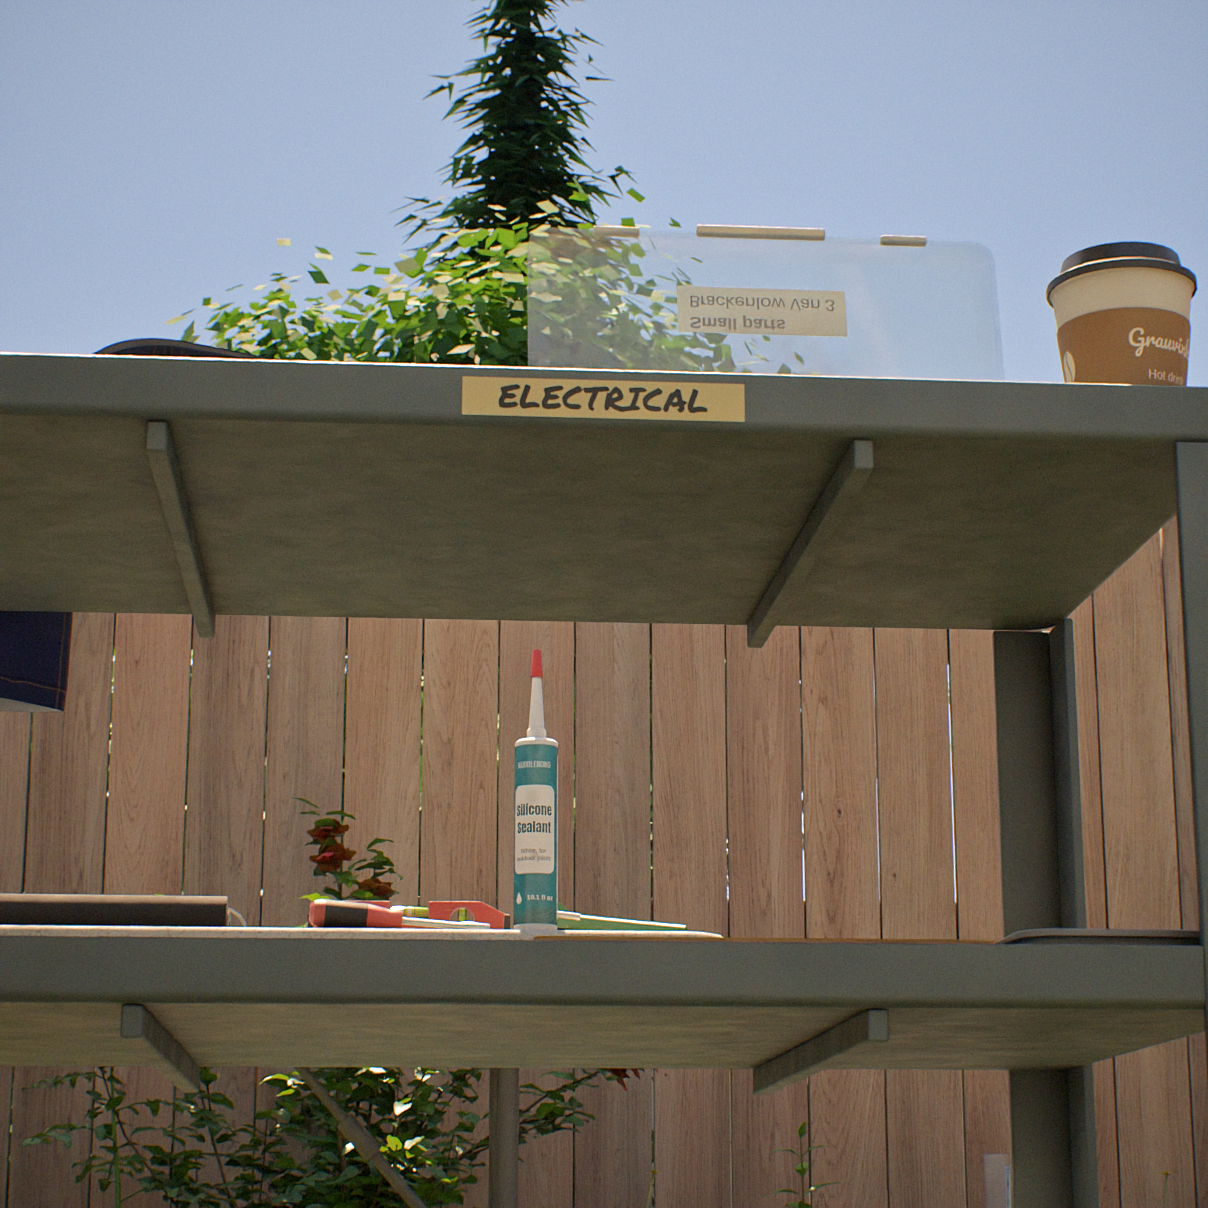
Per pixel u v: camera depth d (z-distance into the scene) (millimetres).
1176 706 5035
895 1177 4771
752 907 4865
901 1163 4778
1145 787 4990
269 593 1840
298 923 4781
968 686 5006
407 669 4912
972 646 5026
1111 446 1514
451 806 4859
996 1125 4812
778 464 1546
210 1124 4261
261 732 4858
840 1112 4792
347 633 4938
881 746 4961
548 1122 4396
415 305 21112
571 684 4936
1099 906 4926
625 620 1920
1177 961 1433
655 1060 1781
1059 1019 1490
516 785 2952
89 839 4783
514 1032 1564
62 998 1376
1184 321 1586
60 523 1665
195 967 1384
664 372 1487
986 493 1606
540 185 44515
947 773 4960
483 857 4842
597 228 1998
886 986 1415
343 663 4904
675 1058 1764
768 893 4874
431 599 1858
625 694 4939
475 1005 1401
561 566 1771
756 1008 1421
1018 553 1742
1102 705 5021
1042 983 1424
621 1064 1815
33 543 1711
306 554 1739
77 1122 4662
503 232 21088
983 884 4917
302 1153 4685
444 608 1883
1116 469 1558
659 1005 1407
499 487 1591
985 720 4993
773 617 1836
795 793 4924
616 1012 1442
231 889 4784
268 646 4900
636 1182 4726
